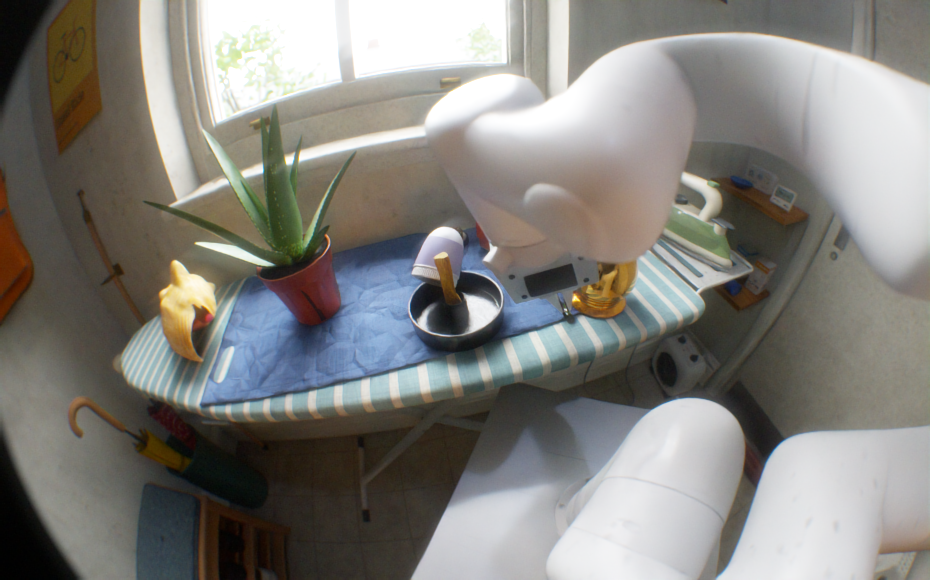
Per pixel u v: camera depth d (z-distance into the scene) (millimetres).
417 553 664
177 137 349
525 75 591
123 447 258
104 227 276
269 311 397
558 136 98
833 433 88
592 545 107
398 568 606
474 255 519
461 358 343
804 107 78
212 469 505
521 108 134
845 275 510
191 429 513
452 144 142
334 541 643
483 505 341
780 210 595
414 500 833
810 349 644
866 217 58
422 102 566
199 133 396
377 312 403
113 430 245
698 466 125
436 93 565
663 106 103
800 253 659
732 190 719
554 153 99
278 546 528
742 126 125
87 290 273
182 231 415
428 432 1074
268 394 274
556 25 486
